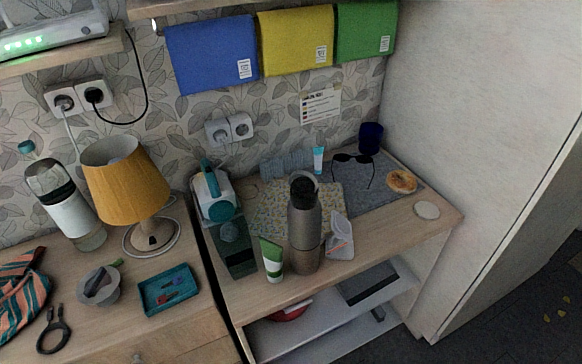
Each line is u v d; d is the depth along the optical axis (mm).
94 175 576
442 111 828
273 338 976
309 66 750
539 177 628
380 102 1069
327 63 767
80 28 442
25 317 597
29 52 428
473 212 834
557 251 1651
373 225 826
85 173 586
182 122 797
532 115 602
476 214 826
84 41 466
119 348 590
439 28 744
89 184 600
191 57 616
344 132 1081
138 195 627
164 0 488
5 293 620
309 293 694
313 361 1217
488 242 814
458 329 1358
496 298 1297
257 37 689
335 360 1285
